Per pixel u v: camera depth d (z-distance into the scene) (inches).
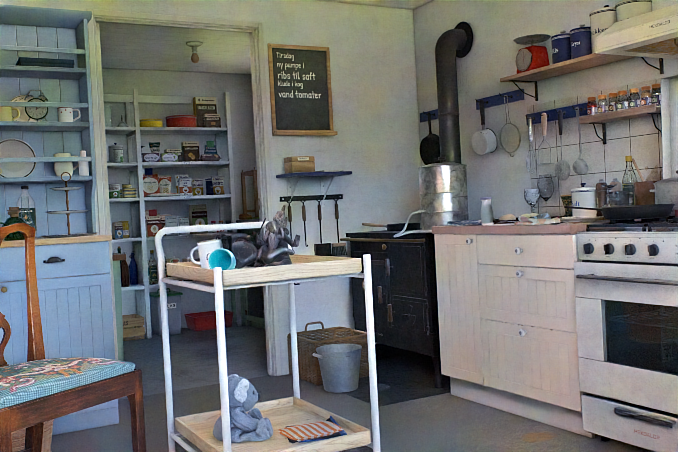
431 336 150.46
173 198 239.85
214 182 249.94
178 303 240.72
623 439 107.00
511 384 127.43
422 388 152.08
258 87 170.49
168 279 96.21
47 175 147.85
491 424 125.23
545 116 149.10
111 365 94.12
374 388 89.01
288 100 173.33
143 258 235.03
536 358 121.83
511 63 160.14
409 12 190.13
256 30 170.03
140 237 243.62
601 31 130.73
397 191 187.71
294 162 166.00
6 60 144.55
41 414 83.77
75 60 150.65
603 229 116.79
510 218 139.14
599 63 136.91
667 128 123.72
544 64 147.08
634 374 104.38
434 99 184.65
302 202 173.41
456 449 113.41
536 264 120.69
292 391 155.67
